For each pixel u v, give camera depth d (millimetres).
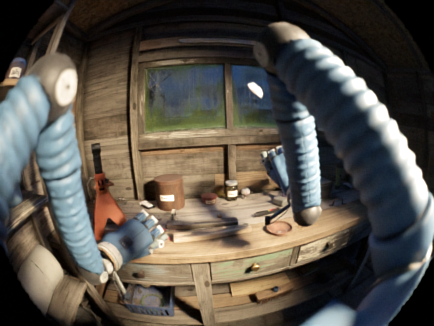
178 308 886
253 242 678
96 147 649
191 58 1006
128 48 945
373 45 968
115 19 762
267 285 1060
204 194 1104
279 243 652
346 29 979
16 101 71
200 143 1098
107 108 1011
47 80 115
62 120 173
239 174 1216
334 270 1060
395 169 121
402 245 92
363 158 156
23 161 99
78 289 404
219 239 712
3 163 59
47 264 333
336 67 173
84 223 261
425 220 73
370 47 1037
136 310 800
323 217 797
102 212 684
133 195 1150
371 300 93
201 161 1168
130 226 505
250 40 978
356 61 1180
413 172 107
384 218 131
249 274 697
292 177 407
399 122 1206
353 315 94
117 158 1082
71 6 250
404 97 1024
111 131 1047
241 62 1052
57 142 175
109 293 888
